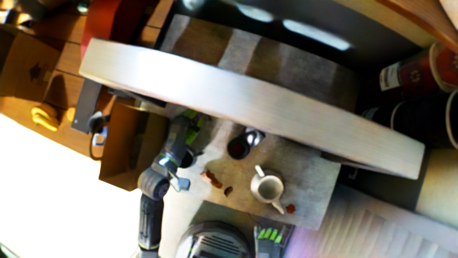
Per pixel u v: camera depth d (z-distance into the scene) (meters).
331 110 0.506
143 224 0.643
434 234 0.523
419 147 0.508
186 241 1.576
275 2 0.906
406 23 0.677
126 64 0.503
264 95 0.505
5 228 1.796
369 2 0.674
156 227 0.662
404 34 0.744
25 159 1.816
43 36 1.041
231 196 1.039
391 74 0.871
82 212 1.817
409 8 0.290
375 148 0.506
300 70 1.051
